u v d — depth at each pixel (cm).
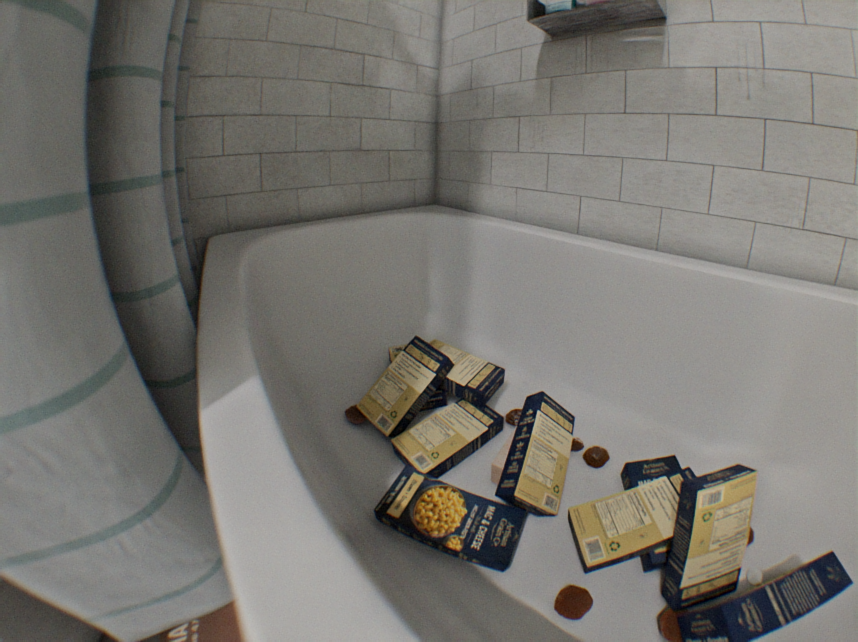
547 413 47.8
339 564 7.3
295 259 66.5
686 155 55.7
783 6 36.2
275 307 57.5
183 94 40.4
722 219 52.1
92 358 6.6
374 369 70.6
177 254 32.3
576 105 70.8
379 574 9.6
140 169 16.6
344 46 75.9
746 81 45.2
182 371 19.6
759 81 43.4
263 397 17.9
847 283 34.5
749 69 44.3
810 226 40.0
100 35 10.2
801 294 37.2
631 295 59.5
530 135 80.8
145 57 14.9
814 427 29.8
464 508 32.7
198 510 9.9
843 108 32.7
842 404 26.9
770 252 45.9
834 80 32.9
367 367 70.8
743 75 45.3
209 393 15.6
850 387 26.6
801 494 23.9
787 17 36.3
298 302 65.8
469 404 57.7
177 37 27.1
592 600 18.3
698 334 50.1
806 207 40.4
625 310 60.4
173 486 8.9
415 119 99.6
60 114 5.3
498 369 64.5
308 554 7.3
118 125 13.6
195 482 11.5
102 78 11.4
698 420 47.1
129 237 15.7
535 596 20.6
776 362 39.0
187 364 20.5
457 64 96.4
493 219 88.4
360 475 39.4
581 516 29.7
